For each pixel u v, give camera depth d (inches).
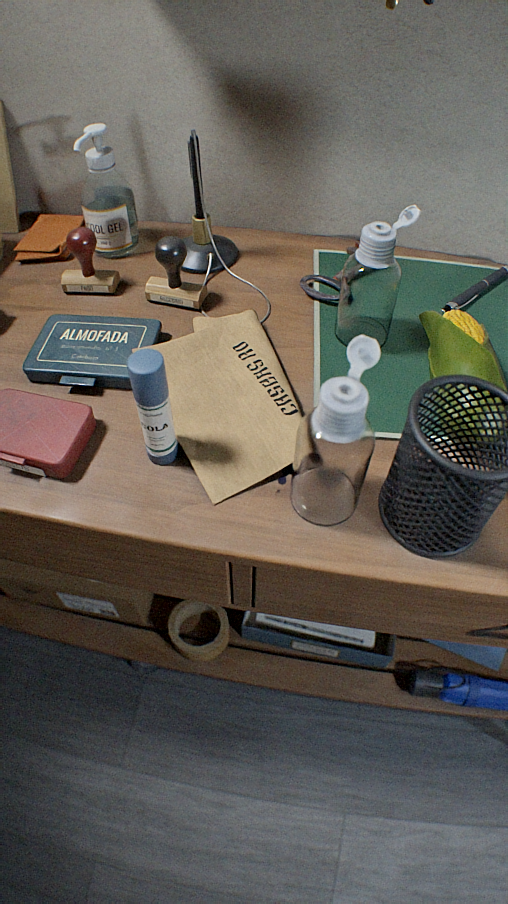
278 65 18.32
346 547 14.73
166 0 16.84
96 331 19.20
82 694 41.94
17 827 35.43
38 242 23.47
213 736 39.96
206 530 15.14
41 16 17.75
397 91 18.17
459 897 31.73
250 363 17.91
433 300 20.88
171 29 17.76
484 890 31.82
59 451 15.79
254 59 18.28
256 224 24.41
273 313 20.63
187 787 37.63
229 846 34.98
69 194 24.72
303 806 36.60
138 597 33.87
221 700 41.67
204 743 39.64
